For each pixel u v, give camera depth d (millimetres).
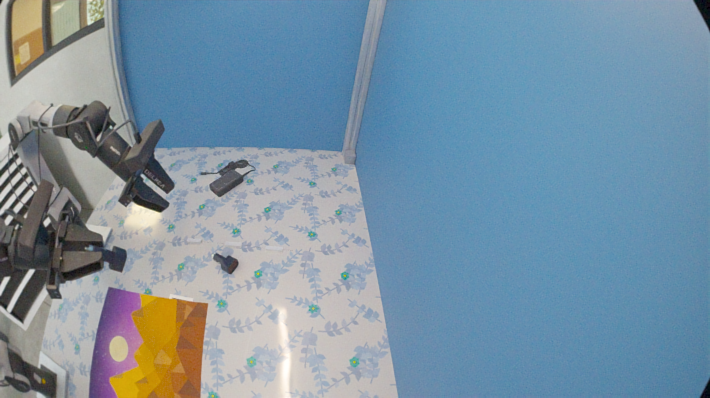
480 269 217
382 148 554
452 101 271
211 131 771
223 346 379
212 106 705
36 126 148
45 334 186
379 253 547
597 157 95
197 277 468
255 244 563
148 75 561
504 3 149
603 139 89
